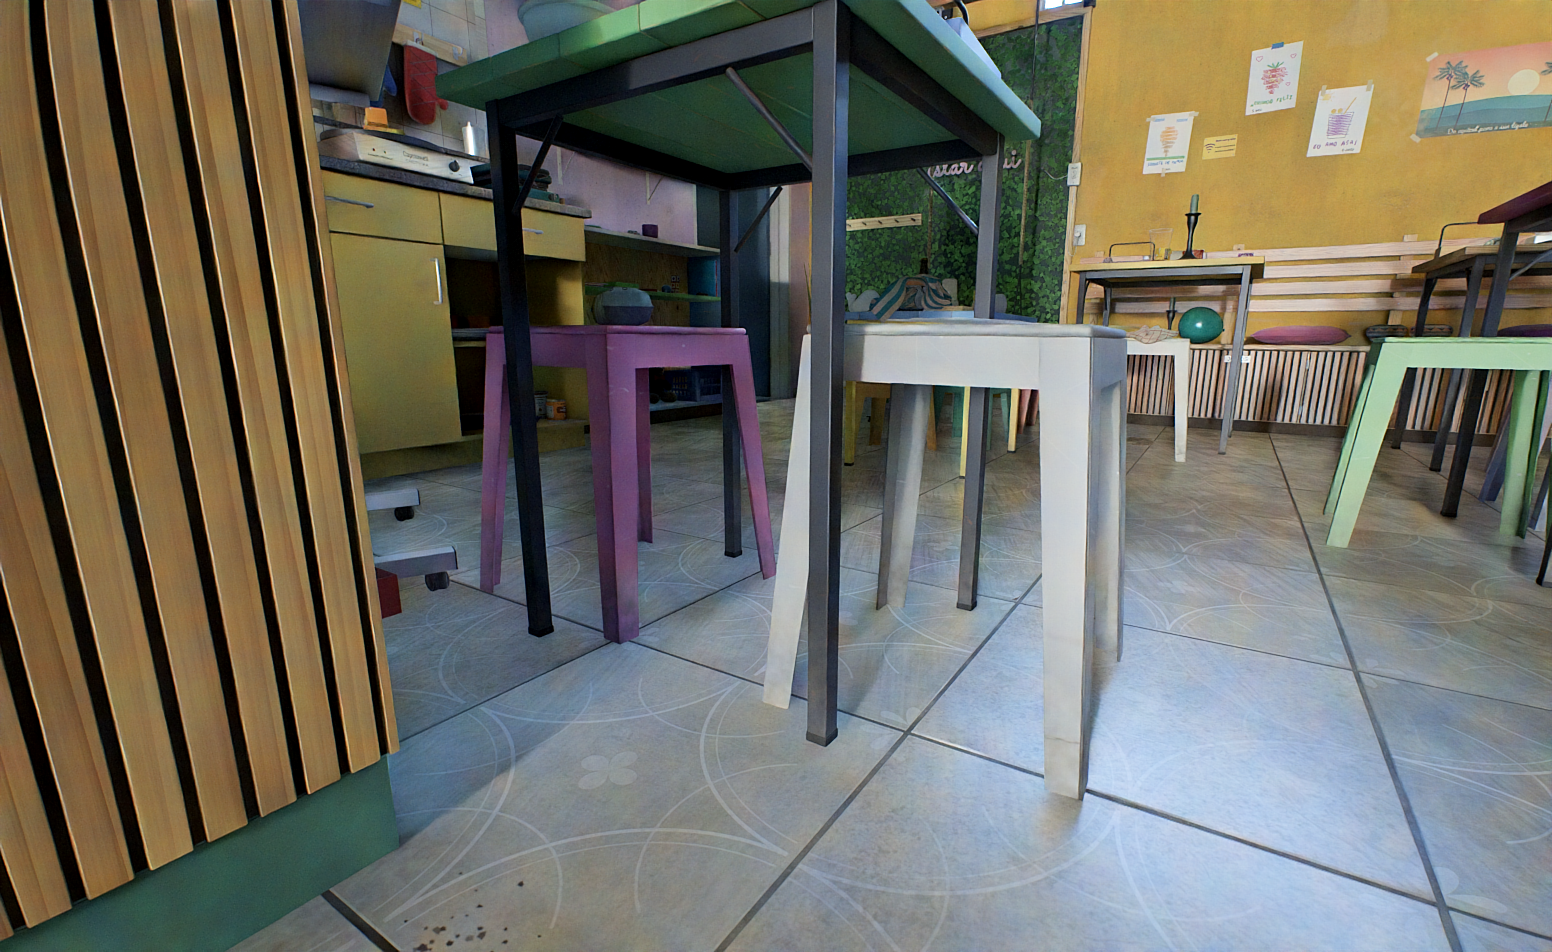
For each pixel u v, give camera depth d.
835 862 0.574
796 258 4.829
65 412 0.371
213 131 0.410
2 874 0.370
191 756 0.437
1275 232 3.507
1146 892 0.545
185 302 0.408
